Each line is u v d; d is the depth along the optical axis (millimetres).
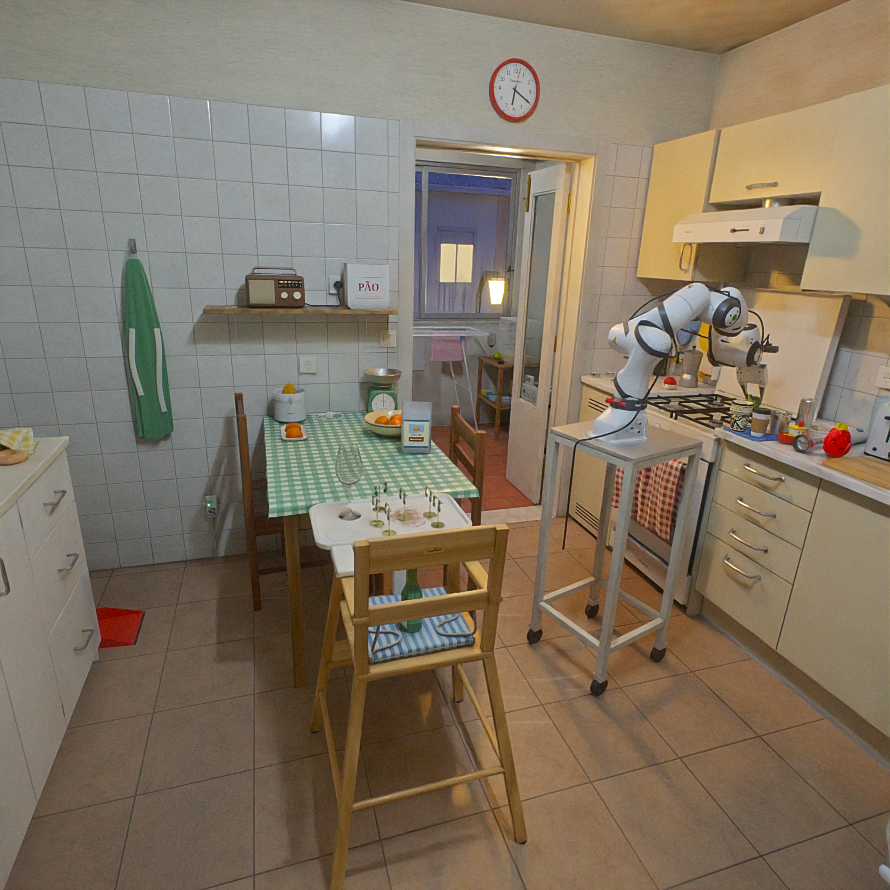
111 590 2643
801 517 2010
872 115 1925
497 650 2331
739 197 2491
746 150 2440
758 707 2081
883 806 1716
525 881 1473
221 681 2113
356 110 2508
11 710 1433
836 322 2342
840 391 2436
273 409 2809
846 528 1856
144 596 2607
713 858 1547
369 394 2774
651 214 3014
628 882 1480
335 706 2015
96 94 2222
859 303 2335
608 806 1683
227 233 2507
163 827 1577
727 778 1789
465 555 1322
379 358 2889
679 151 2790
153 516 2797
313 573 2840
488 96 2654
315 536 1609
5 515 1471
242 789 1695
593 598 2530
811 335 2491
